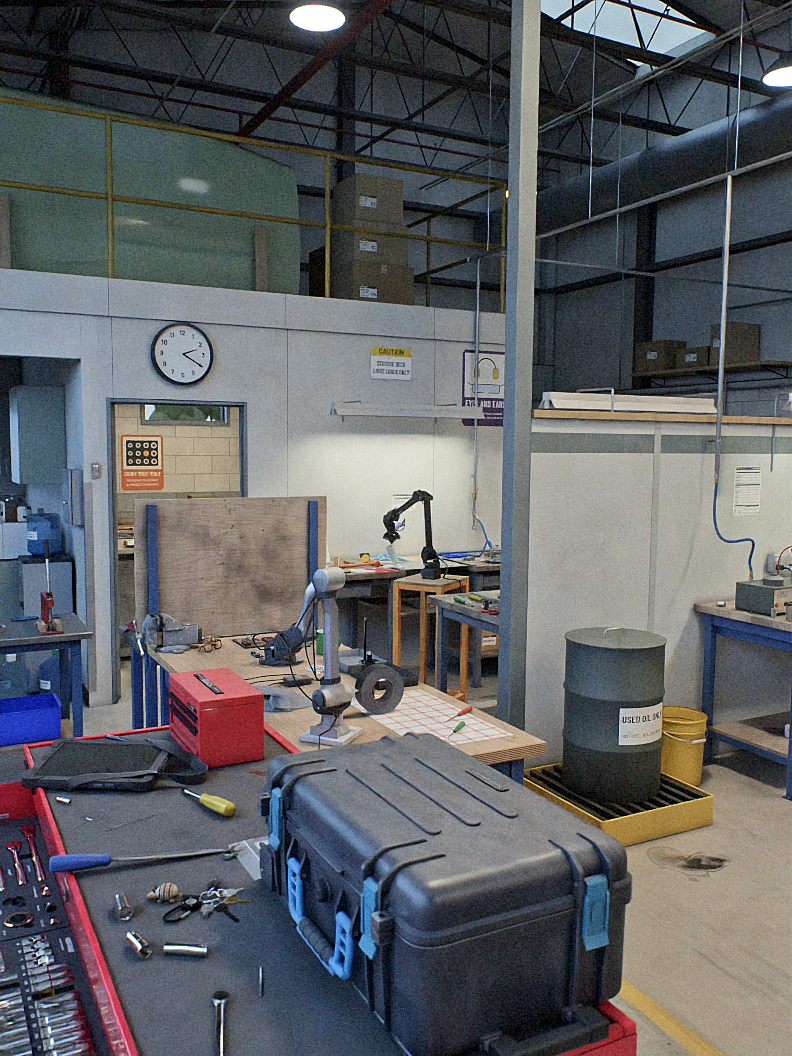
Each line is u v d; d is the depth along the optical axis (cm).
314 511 420.5
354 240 718.4
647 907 347.2
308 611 269.0
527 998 112.0
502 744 261.7
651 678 412.5
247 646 382.0
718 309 968.0
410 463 700.4
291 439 653.3
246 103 1012.3
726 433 501.2
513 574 442.5
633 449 470.9
